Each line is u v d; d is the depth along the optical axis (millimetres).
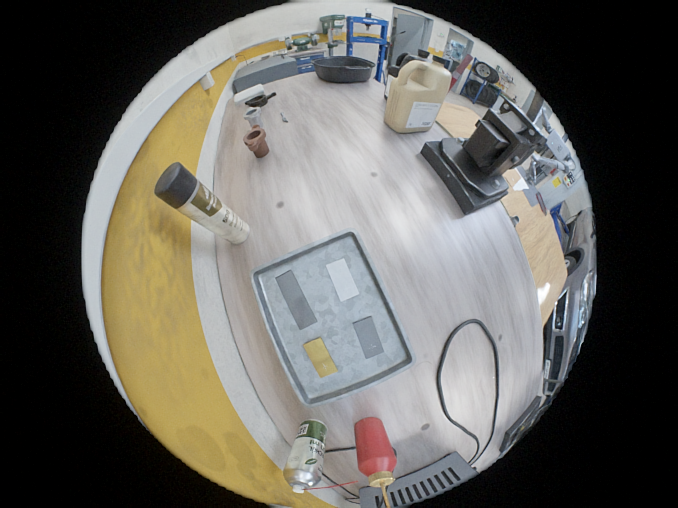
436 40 922
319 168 410
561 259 476
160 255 181
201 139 363
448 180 375
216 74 427
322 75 568
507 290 314
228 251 352
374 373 278
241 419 184
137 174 124
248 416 205
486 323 296
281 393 269
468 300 314
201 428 98
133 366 60
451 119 747
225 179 414
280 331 303
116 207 84
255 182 404
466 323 291
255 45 861
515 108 141
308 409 259
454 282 326
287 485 103
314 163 415
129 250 113
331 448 225
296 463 119
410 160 419
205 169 384
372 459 129
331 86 580
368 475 103
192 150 312
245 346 296
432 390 262
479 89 1801
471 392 248
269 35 764
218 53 356
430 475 122
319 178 400
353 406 261
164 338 138
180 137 248
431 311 312
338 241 349
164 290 172
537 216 555
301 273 334
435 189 392
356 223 365
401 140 445
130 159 82
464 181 332
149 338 110
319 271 335
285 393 269
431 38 907
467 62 219
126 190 103
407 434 230
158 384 85
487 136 224
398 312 314
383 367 282
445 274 332
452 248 347
